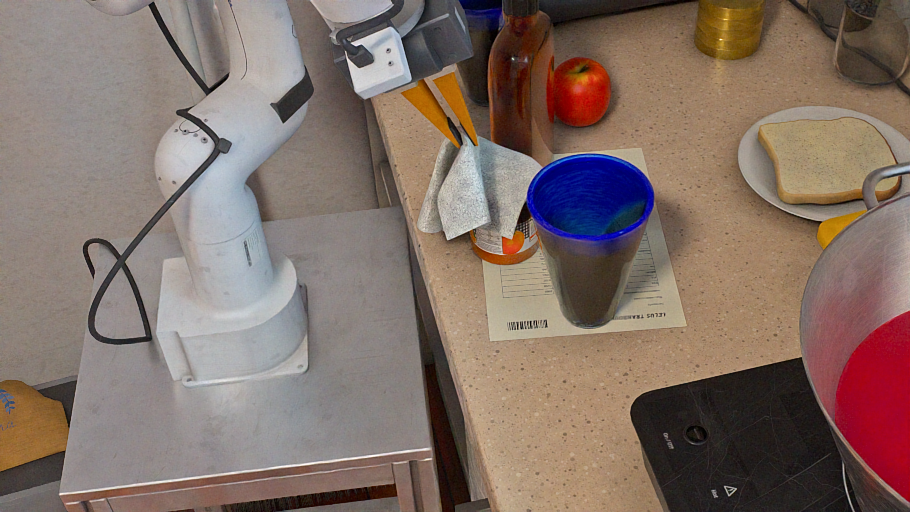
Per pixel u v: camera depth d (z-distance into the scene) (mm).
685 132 1164
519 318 1000
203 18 1562
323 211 1846
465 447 1394
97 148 1667
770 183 1087
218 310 1145
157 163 1031
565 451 900
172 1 1429
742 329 977
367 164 1801
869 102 1181
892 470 733
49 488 1724
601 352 968
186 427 1147
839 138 1105
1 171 1656
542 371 957
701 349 964
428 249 1067
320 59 1649
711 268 1029
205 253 1089
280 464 1109
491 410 932
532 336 985
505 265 1046
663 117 1183
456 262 1053
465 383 953
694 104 1195
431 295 1049
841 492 789
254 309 1148
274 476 1116
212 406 1164
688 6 1322
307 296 1264
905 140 1110
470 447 1163
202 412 1159
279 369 1187
